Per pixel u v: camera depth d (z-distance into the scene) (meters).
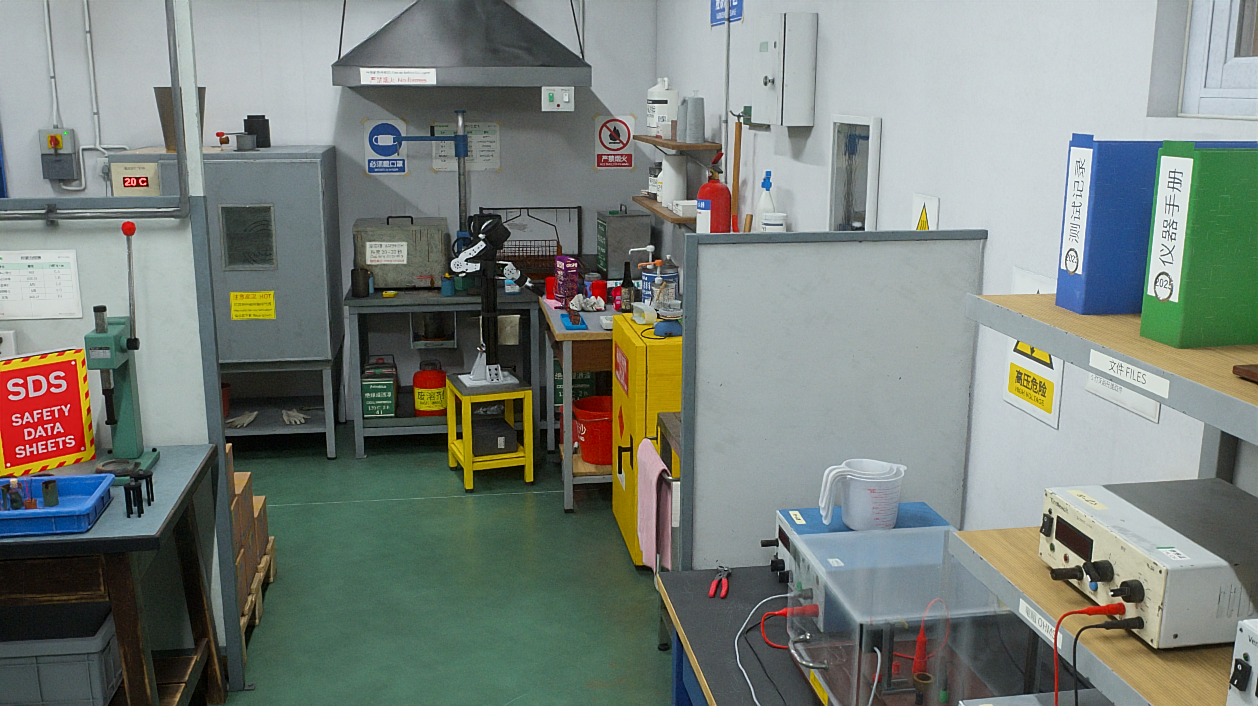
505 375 5.298
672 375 4.133
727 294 2.363
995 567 1.483
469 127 6.018
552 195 6.169
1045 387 2.194
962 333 2.466
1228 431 1.014
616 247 5.964
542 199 6.166
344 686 3.470
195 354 3.201
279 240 5.239
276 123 5.862
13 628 3.031
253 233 5.776
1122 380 1.175
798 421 2.451
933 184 2.682
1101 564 1.313
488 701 3.391
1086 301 1.393
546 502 5.031
